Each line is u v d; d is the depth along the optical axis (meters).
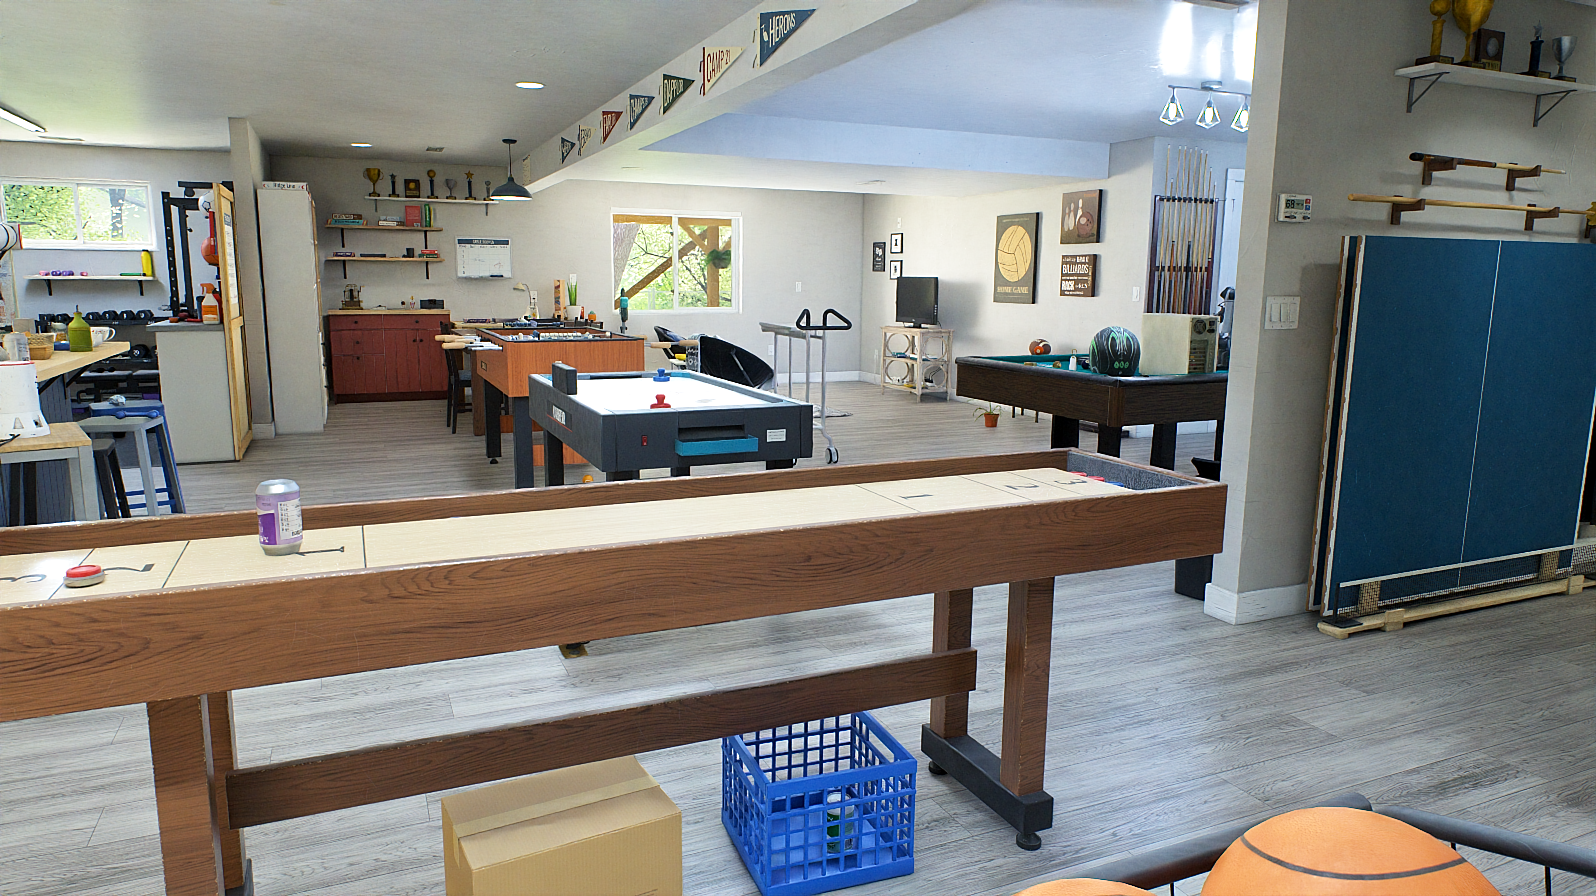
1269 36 3.396
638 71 5.409
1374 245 3.462
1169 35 4.508
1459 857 0.564
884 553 1.870
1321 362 3.653
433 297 10.137
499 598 1.589
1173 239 7.798
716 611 1.747
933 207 10.530
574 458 5.609
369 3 4.095
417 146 8.683
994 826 2.302
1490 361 3.820
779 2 3.875
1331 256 3.590
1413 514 3.774
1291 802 2.420
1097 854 2.194
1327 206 3.544
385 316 9.618
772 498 2.157
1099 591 4.046
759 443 3.506
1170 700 3.002
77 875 2.084
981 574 1.969
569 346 5.441
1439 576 3.897
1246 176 3.515
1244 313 3.557
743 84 4.282
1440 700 3.020
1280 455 3.641
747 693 2.080
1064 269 8.619
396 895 2.027
